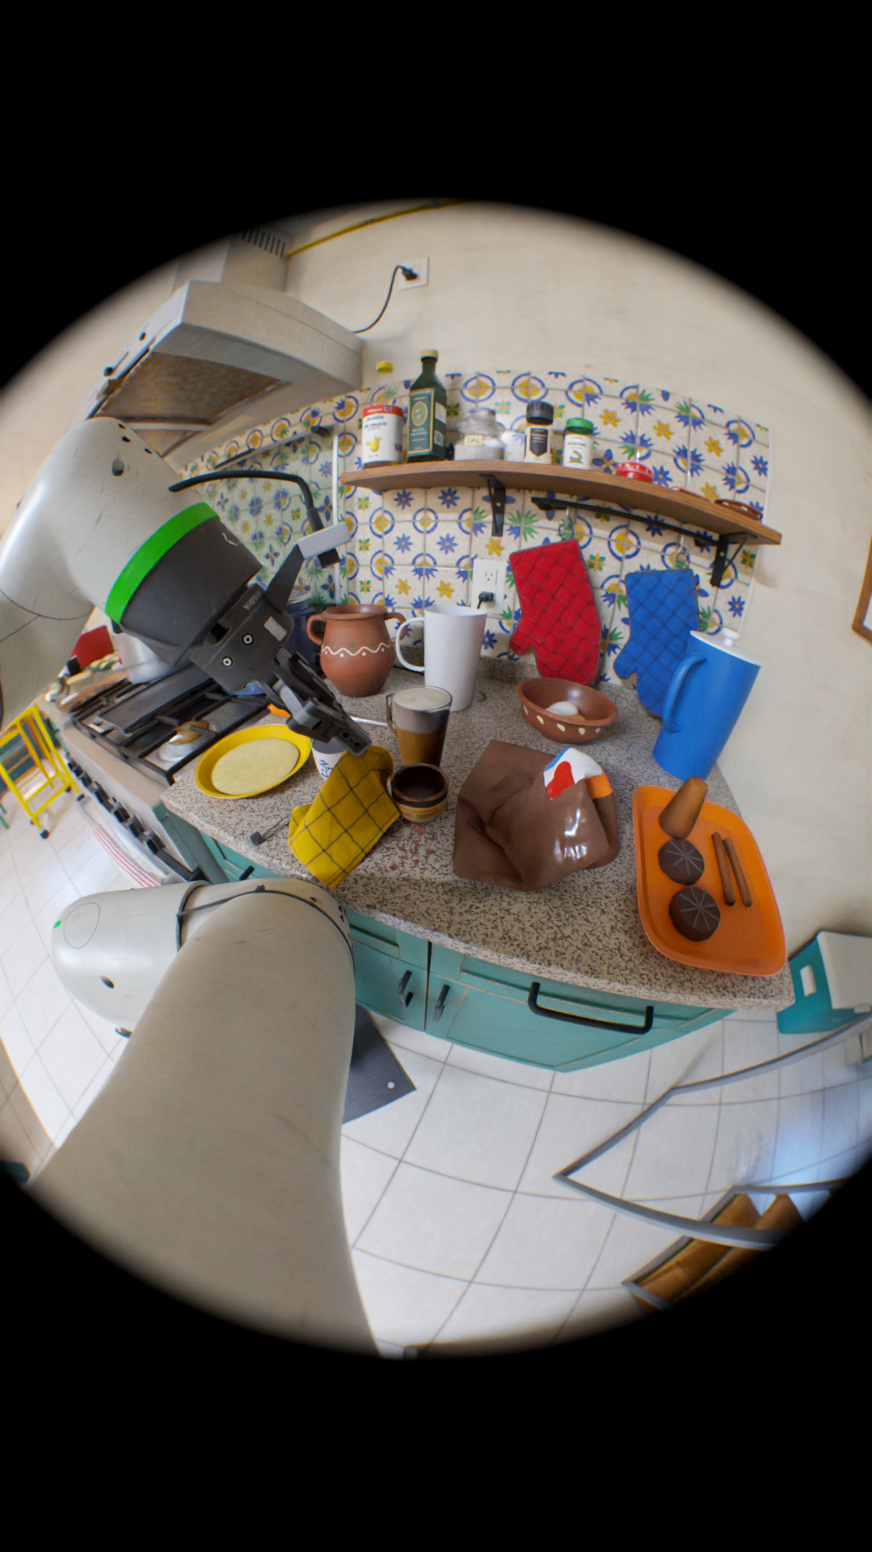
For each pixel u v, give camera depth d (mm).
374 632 574
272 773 444
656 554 468
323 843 321
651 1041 377
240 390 325
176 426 361
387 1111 680
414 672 765
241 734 513
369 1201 436
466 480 469
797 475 210
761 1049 623
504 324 249
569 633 570
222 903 209
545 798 326
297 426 505
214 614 161
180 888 228
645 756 524
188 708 693
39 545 75
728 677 349
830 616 328
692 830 377
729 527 313
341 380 368
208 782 428
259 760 468
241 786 420
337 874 323
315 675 266
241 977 116
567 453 364
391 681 725
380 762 368
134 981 165
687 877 303
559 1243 284
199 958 123
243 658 194
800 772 535
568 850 298
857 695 359
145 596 133
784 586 364
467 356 326
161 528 117
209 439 498
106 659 1088
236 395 340
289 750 490
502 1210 411
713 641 360
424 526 606
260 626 193
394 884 324
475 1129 637
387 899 310
